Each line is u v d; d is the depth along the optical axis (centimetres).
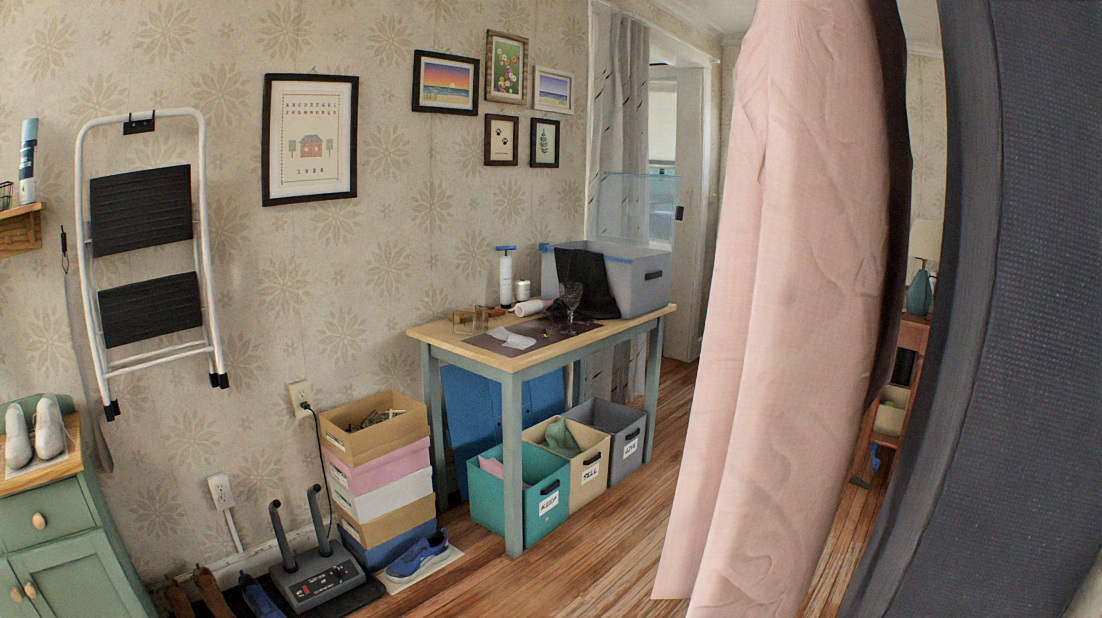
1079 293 12.6
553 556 178.3
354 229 160.8
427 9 159.8
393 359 183.0
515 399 159.8
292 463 156.4
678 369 363.5
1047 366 14.1
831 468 22.0
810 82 16.6
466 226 197.4
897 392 236.6
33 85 66.3
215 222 123.8
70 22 68.8
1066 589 12.5
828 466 21.8
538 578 166.6
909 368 280.0
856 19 17.3
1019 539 15.0
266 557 149.2
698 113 331.2
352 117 148.6
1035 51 11.5
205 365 128.5
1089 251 11.9
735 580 21.0
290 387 149.6
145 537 114.1
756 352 18.3
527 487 194.1
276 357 147.1
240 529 142.3
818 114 17.0
